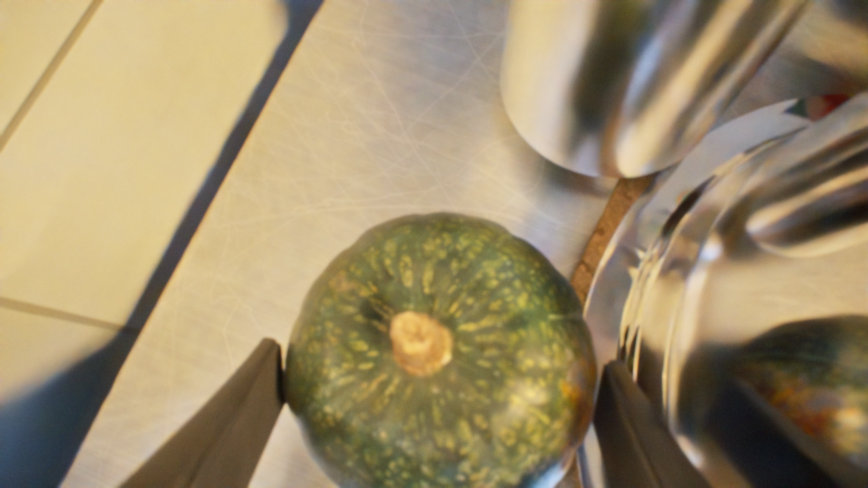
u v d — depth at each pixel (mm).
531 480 106
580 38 113
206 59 169
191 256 159
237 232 162
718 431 106
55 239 138
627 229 160
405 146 171
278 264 160
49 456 170
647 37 105
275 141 170
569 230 166
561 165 157
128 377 150
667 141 138
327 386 108
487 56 180
